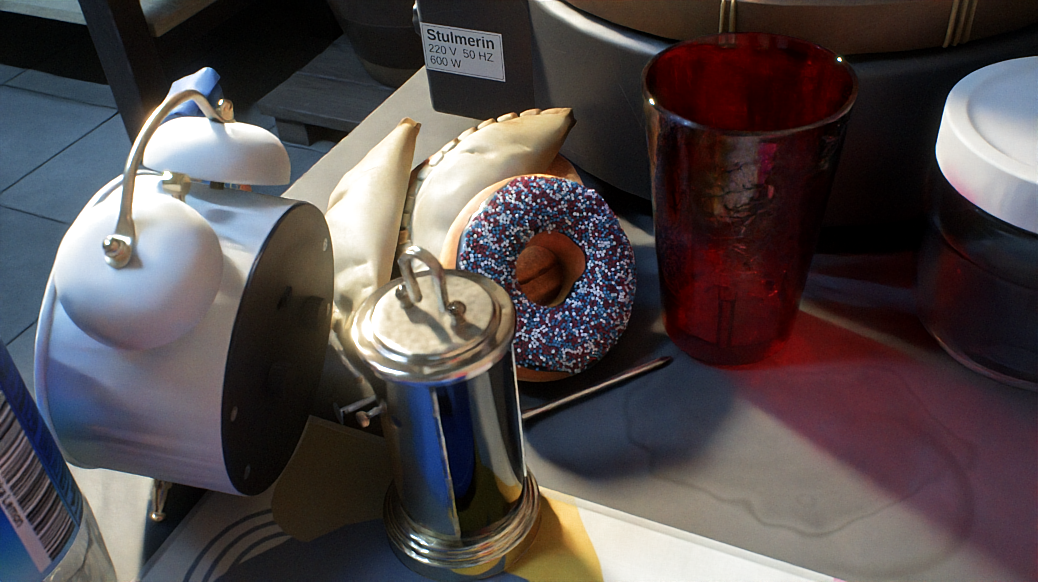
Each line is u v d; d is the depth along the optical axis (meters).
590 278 0.420
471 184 0.438
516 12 0.513
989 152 0.350
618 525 0.364
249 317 0.325
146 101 1.506
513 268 0.404
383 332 0.303
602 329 0.415
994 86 0.389
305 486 0.389
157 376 0.318
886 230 0.492
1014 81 0.391
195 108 0.403
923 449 0.385
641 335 0.446
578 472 0.388
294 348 0.378
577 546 0.358
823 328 0.441
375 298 0.320
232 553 0.366
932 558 0.347
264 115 1.699
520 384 0.427
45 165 1.620
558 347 0.404
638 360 0.433
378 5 1.442
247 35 1.954
